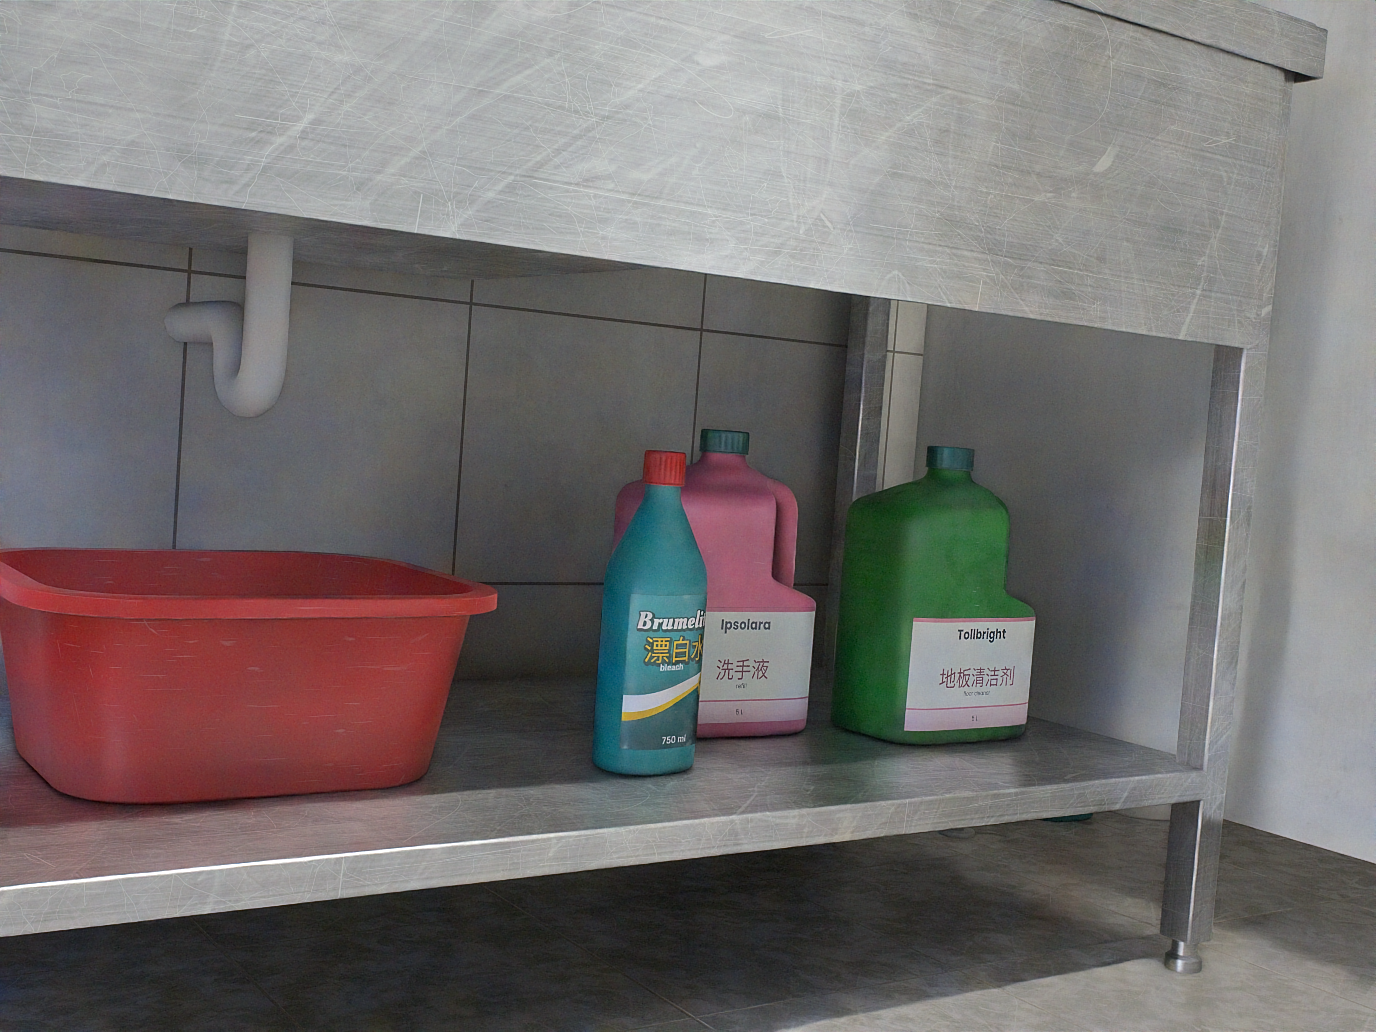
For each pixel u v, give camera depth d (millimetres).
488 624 1740
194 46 906
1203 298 1418
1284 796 1602
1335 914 1766
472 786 1226
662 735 1302
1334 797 1557
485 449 1719
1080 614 1829
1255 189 1444
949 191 1237
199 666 1092
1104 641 1799
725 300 1878
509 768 1296
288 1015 1260
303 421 1602
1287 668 1604
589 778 1282
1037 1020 1371
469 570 1722
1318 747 1573
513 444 1738
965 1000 1407
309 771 1156
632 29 1065
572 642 1803
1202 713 1510
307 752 1152
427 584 1325
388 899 1570
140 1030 1209
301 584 1413
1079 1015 1391
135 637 1067
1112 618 1790
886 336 1944
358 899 1563
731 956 1477
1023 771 1437
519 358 1732
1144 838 2050
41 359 1457
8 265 1434
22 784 1132
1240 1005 1447
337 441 1624
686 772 1330
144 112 894
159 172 901
